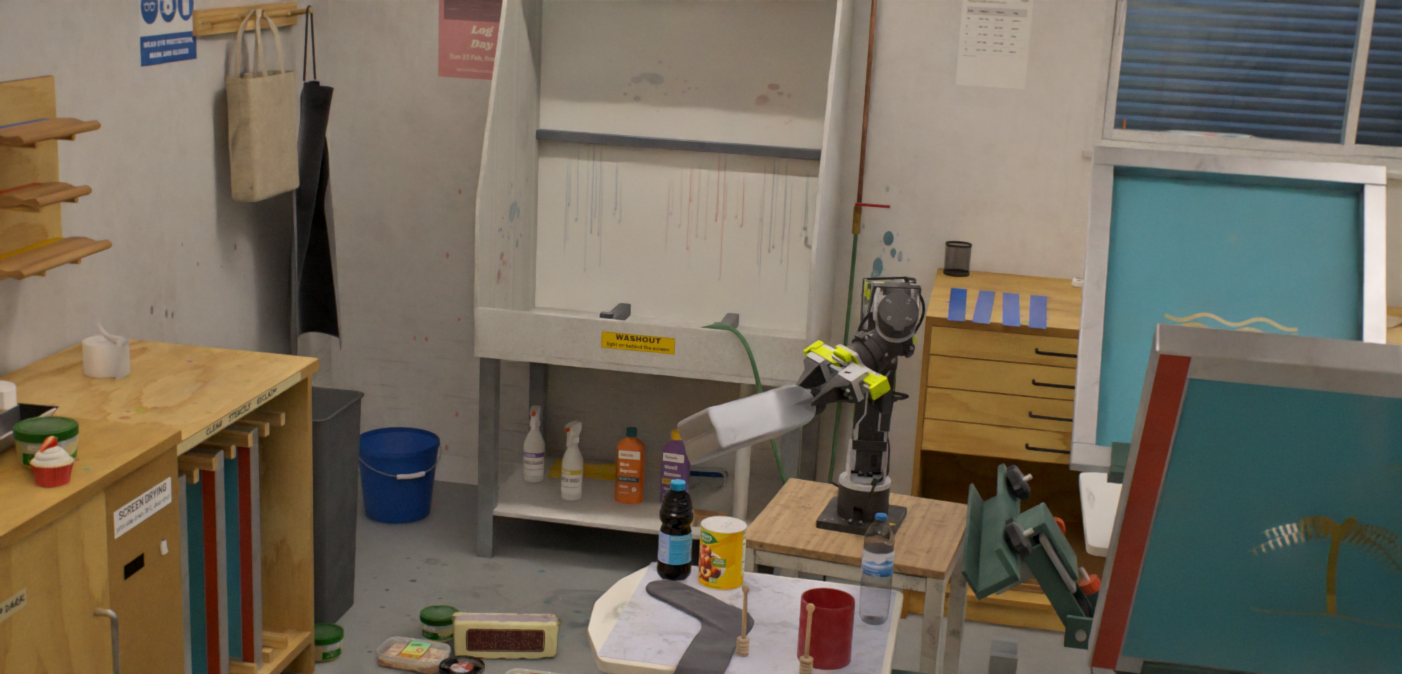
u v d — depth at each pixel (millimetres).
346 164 5436
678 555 2664
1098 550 2929
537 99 5171
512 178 4983
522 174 5084
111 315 4175
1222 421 1638
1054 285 4925
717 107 5093
